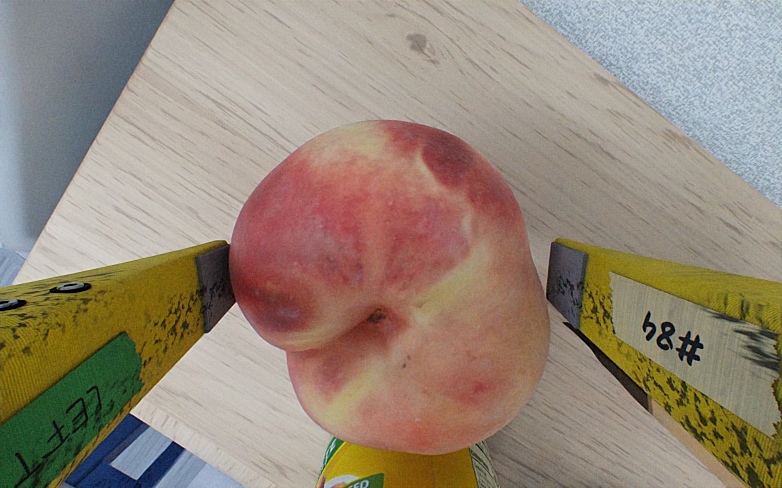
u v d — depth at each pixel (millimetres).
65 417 51
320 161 83
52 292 55
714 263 153
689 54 156
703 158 147
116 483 272
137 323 66
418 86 146
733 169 171
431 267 76
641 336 70
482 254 79
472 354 80
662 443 165
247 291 82
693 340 58
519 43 142
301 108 148
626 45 160
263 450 170
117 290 62
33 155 151
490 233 80
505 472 169
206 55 146
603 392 163
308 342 88
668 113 168
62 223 157
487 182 84
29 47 126
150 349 70
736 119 162
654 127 146
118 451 305
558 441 166
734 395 52
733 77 156
